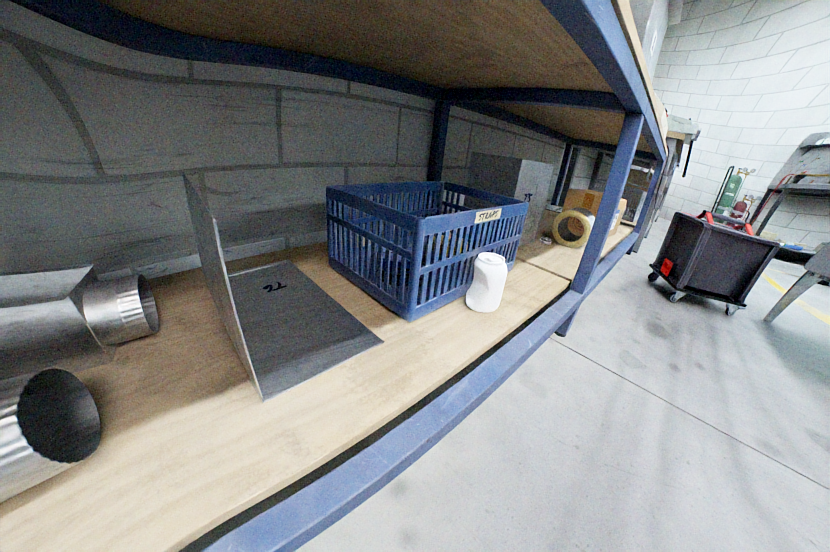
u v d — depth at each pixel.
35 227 0.386
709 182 3.332
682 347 0.802
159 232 0.535
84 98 0.370
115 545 0.167
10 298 0.282
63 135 0.370
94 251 0.448
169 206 0.532
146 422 0.249
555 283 0.732
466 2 0.291
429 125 0.974
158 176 0.493
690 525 0.338
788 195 2.739
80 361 0.282
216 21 0.349
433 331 0.490
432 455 0.451
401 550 0.310
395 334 0.470
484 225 0.557
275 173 0.683
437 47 0.479
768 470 0.424
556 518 0.358
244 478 0.228
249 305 0.487
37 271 0.288
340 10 0.336
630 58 0.326
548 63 0.467
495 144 1.297
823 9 2.427
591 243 0.680
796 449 0.471
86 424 0.221
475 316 0.547
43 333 0.253
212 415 0.282
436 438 0.343
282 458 0.257
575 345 0.776
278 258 0.680
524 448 0.475
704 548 0.316
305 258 0.698
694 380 0.656
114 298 0.298
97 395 0.262
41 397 0.208
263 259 0.666
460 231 0.501
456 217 0.472
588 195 1.220
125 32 0.342
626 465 0.438
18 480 0.165
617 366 0.702
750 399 0.588
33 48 0.337
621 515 0.355
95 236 0.442
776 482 0.407
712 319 1.005
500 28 0.355
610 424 0.528
